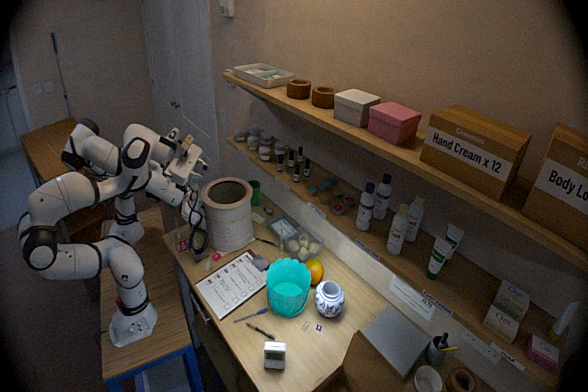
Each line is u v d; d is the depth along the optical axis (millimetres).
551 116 642
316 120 979
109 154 1216
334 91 1055
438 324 1092
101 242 1021
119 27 2784
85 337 1921
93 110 2914
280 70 1356
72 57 2585
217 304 1198
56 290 2196
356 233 1000
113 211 3065
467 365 1029
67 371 1708
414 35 868
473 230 891
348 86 1123
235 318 1156
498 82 723
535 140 688
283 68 1389
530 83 661
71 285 2256
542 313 752
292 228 1604
